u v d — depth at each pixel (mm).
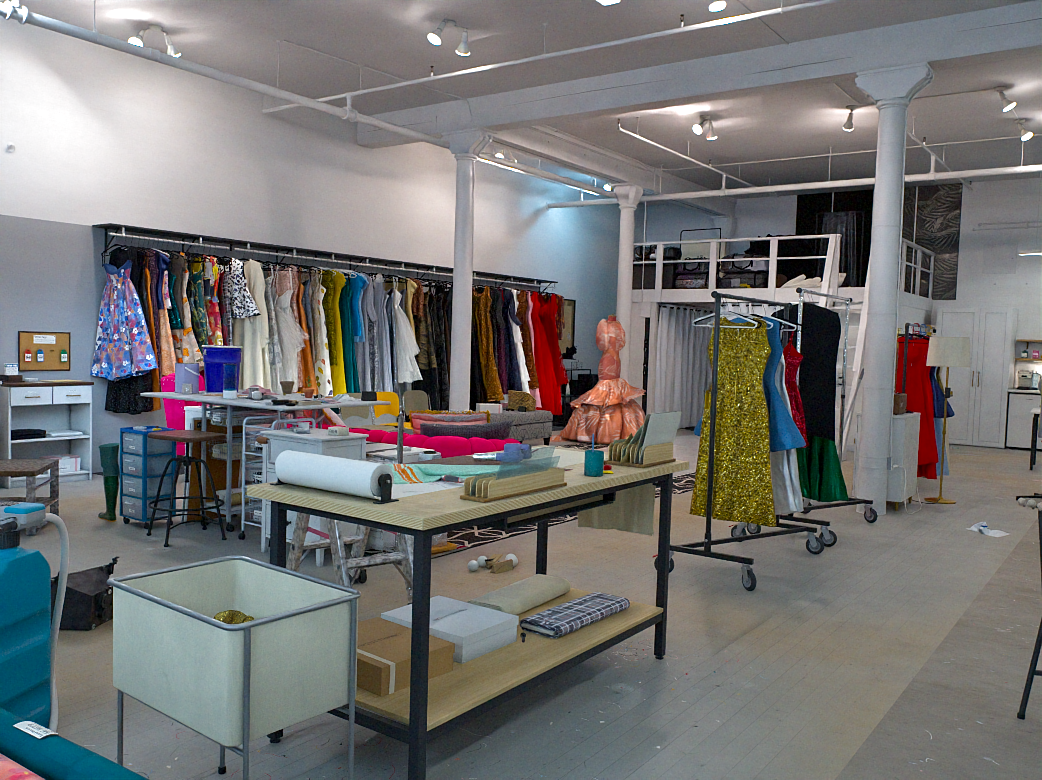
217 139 9661
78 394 8172
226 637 2178
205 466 6082
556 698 3559
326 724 3258
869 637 4438
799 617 4734
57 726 3175
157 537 6113
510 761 3014
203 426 6461
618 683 3736
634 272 14619
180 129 9295
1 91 7860
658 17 7530
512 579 5314
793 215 16024
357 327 10824
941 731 3359
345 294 10710
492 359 12930
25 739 1883
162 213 9184
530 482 3048
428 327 11880
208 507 5982
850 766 3053
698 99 8763
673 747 3157
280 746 3073
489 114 10064
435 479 3236
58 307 8375
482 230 13483
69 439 8515
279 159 10346
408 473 3257
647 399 14494
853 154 12547
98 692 3482
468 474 3363
